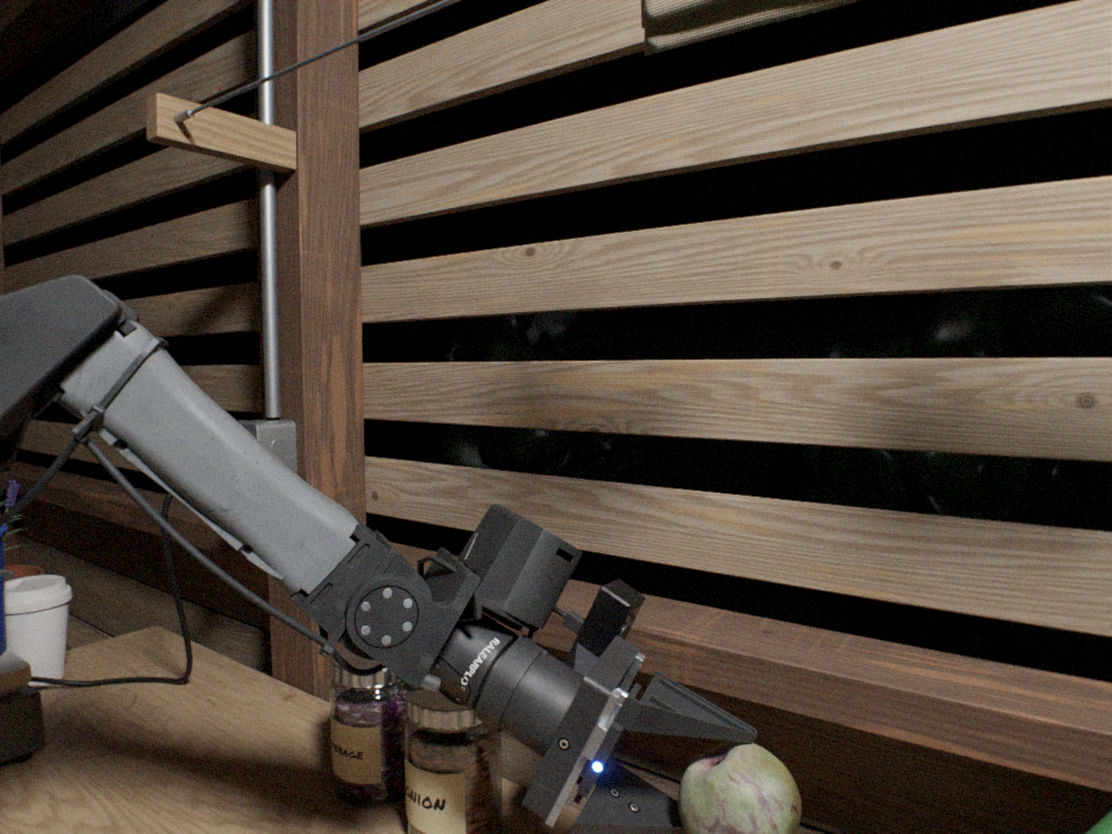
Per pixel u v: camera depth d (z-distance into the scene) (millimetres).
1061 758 415
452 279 797
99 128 1298
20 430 380
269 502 393
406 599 416
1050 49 465
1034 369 485
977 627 2773
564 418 720
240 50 1014
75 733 748
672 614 618
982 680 476
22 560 1686
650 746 685
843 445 565
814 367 574
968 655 2800
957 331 2583
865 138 542
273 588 888
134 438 365
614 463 2691
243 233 1033
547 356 2487
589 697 413
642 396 667
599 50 670
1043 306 2417
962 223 505
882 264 538
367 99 861
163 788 652
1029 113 479
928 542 532
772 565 604
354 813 620
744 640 557
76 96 1352
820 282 566
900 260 531
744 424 611
